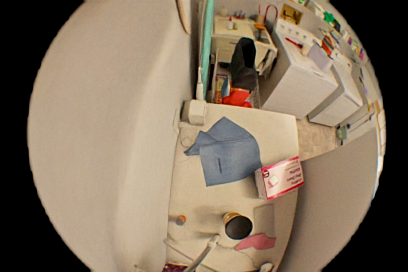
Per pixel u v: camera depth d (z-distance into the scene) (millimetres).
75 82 80
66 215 53
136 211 234
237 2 1012
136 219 229
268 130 639
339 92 980
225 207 526
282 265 411
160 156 399
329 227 261
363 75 702
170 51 351
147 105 275
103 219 123
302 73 934
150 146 317
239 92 833
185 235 479
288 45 973
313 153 1564
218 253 448
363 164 190
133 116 223
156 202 368
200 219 507
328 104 1229
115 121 170
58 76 51
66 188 69
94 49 91
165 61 331
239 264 418
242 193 546
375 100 488
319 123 1682
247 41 858
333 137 1651
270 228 482
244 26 1076
